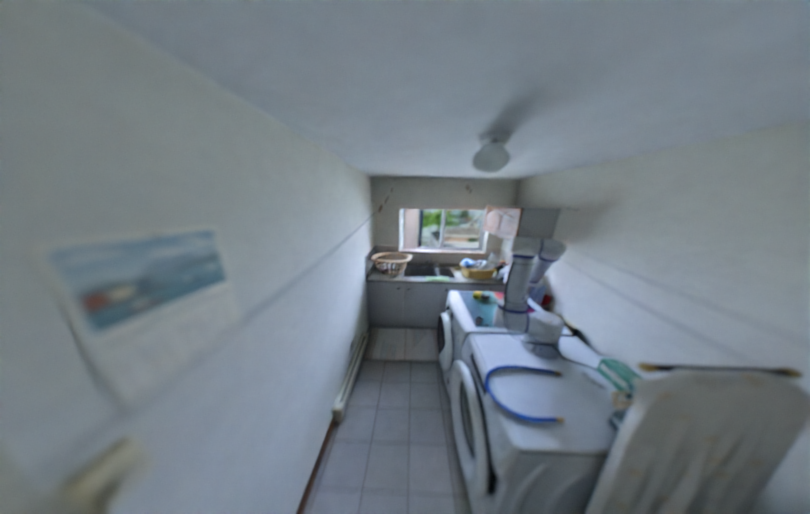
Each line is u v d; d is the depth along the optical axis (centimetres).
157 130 42.4
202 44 40.2
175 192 46.1
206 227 53.2
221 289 58.1
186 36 38.2
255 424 74.1
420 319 266.1
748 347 77.4
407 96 58.3
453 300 188.8
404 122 77.5
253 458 73.9
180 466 49.7
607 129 80.4
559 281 176.9
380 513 111.0
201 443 54.6
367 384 189.0
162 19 34.7
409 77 49.4
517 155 126.1
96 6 32.6
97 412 35.9
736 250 81.3
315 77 50.2
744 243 79.4
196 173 50.4
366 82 51.9
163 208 44.0
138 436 41.5
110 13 33.7
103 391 36.5
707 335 88.1
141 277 40.7
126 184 38.2
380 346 238.2
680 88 51.7
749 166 79.0
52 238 30.6
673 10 31.3
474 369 118.1
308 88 55.2
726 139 85.2
